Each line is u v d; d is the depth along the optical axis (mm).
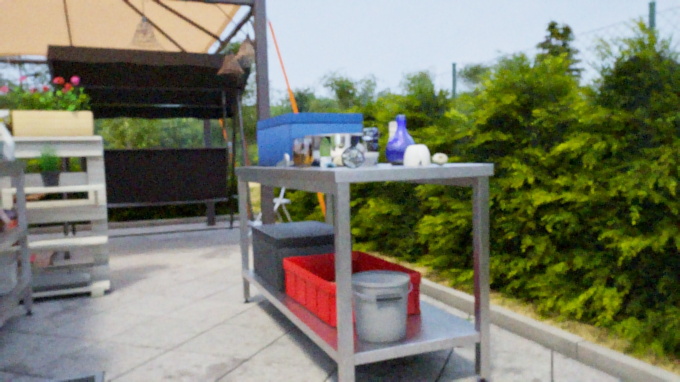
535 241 3006
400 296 1824
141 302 3270
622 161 2307
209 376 2112
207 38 5767
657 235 2109
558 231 2900
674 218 2195
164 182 5585
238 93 6119
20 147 3428
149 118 6058
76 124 3508
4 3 5531
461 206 3270
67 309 3162
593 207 2595
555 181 2731
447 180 2107
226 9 4669
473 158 3330
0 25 5759
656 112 2279
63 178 3638
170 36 6388
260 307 3078
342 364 1735
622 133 2418
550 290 2725
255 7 4135
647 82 2296
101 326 2811
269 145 2929
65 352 2436
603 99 2526
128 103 5991
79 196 7256
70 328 2794
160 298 3353
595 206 2583
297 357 2287
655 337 2287
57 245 3348
